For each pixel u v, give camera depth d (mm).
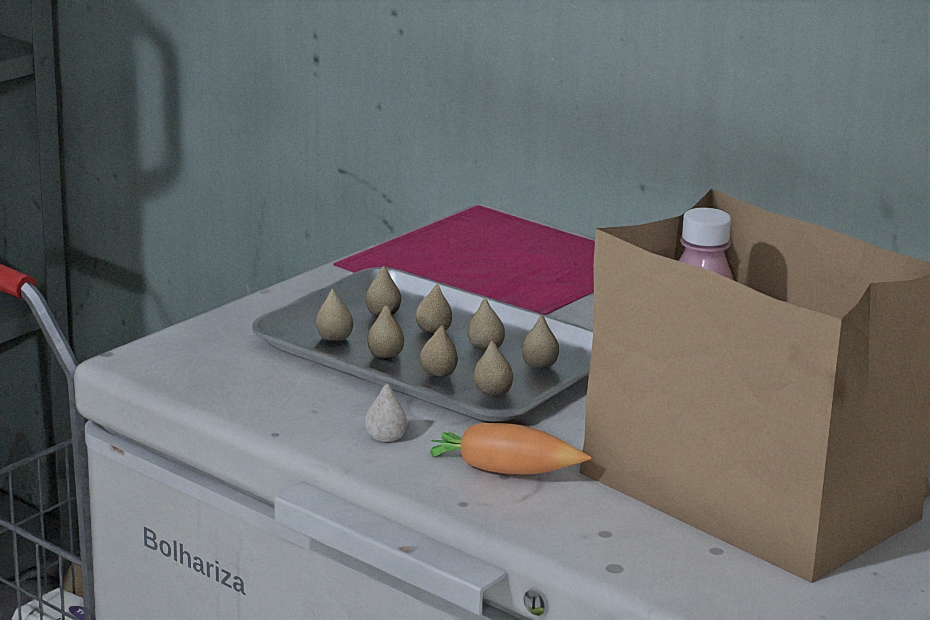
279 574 1778
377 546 1627
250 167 2682
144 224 2856
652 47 2214
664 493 1643
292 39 2563
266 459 1739
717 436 1586
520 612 1596
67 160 2925
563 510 1647
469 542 1611
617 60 2249
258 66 2616
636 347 1627
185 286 2839
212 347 1918
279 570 1776
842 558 1578
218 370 1871
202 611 1865
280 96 2607
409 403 1820
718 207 1715
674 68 2203
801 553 1555
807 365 1502
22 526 3116
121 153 2843
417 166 2489
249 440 1753
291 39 2564
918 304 1560
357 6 2475
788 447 1536
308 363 1891
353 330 1962
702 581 1551
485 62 2371
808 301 1673
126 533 1905
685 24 2178
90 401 1874
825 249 1645
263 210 2690
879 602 1530
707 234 1617
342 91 2533
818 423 1510
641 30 2217
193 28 2674
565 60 2295
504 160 2397
